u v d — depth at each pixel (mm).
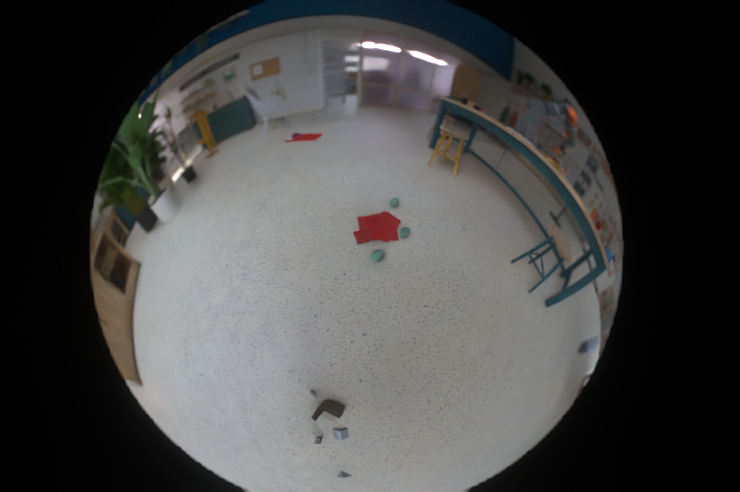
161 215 934
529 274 825
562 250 410
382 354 632
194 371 440
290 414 444
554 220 1272
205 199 1204
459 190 1276
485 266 868
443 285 808
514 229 1070
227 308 696
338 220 1025
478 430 302
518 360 507
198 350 525
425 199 1165
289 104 2681
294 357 609
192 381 393
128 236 972
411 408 477
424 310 739
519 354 528
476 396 454
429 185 1271
